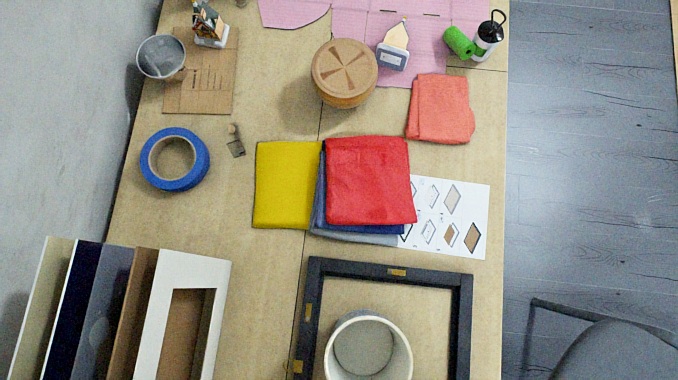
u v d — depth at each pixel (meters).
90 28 0.617
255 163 0.701
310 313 0.626
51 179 0.571
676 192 1.482
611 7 1.656
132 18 0.722
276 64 0.743
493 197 0.685
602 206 1.472
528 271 1.422
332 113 0.721
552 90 1.575
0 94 0.477
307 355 0.614
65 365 0.434
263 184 0.682
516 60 1.605
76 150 0.615
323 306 0.647
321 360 0.629
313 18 0.760
